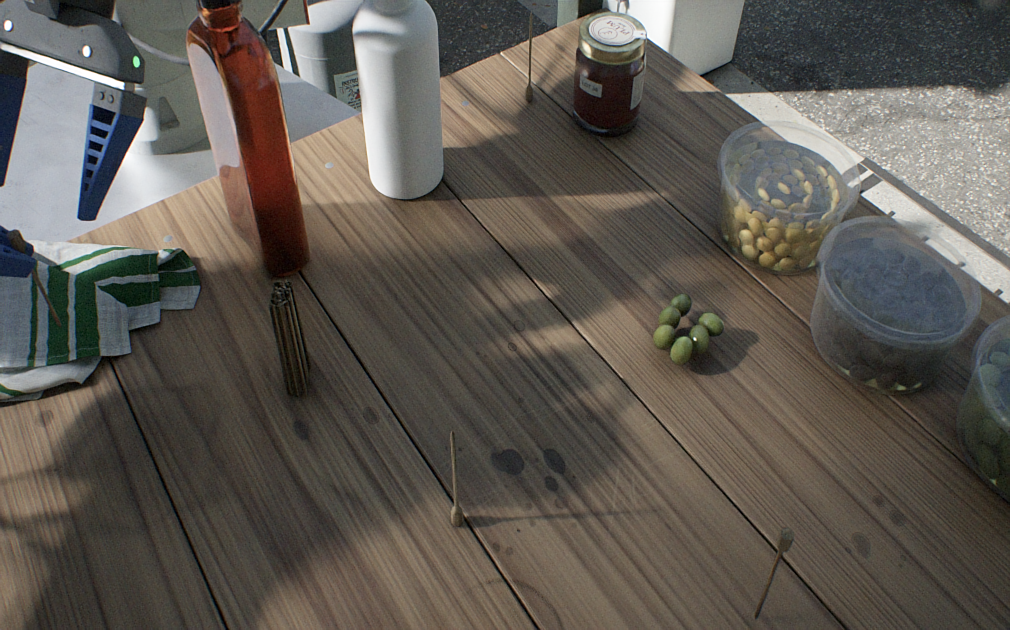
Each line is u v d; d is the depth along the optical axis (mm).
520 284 707
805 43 2638
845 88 2485
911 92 2477
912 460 603
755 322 685
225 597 530
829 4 2794
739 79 2507
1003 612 532
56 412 617
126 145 554
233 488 580
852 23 2719
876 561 553
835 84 2497
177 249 712
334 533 559
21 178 1011
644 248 738
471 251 732
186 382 637
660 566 548
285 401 627
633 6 2396
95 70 535
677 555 553
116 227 744
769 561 552
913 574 548
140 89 1005
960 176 2233
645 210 769
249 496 576
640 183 794
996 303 702
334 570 543
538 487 584
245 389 633
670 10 2276
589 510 573
